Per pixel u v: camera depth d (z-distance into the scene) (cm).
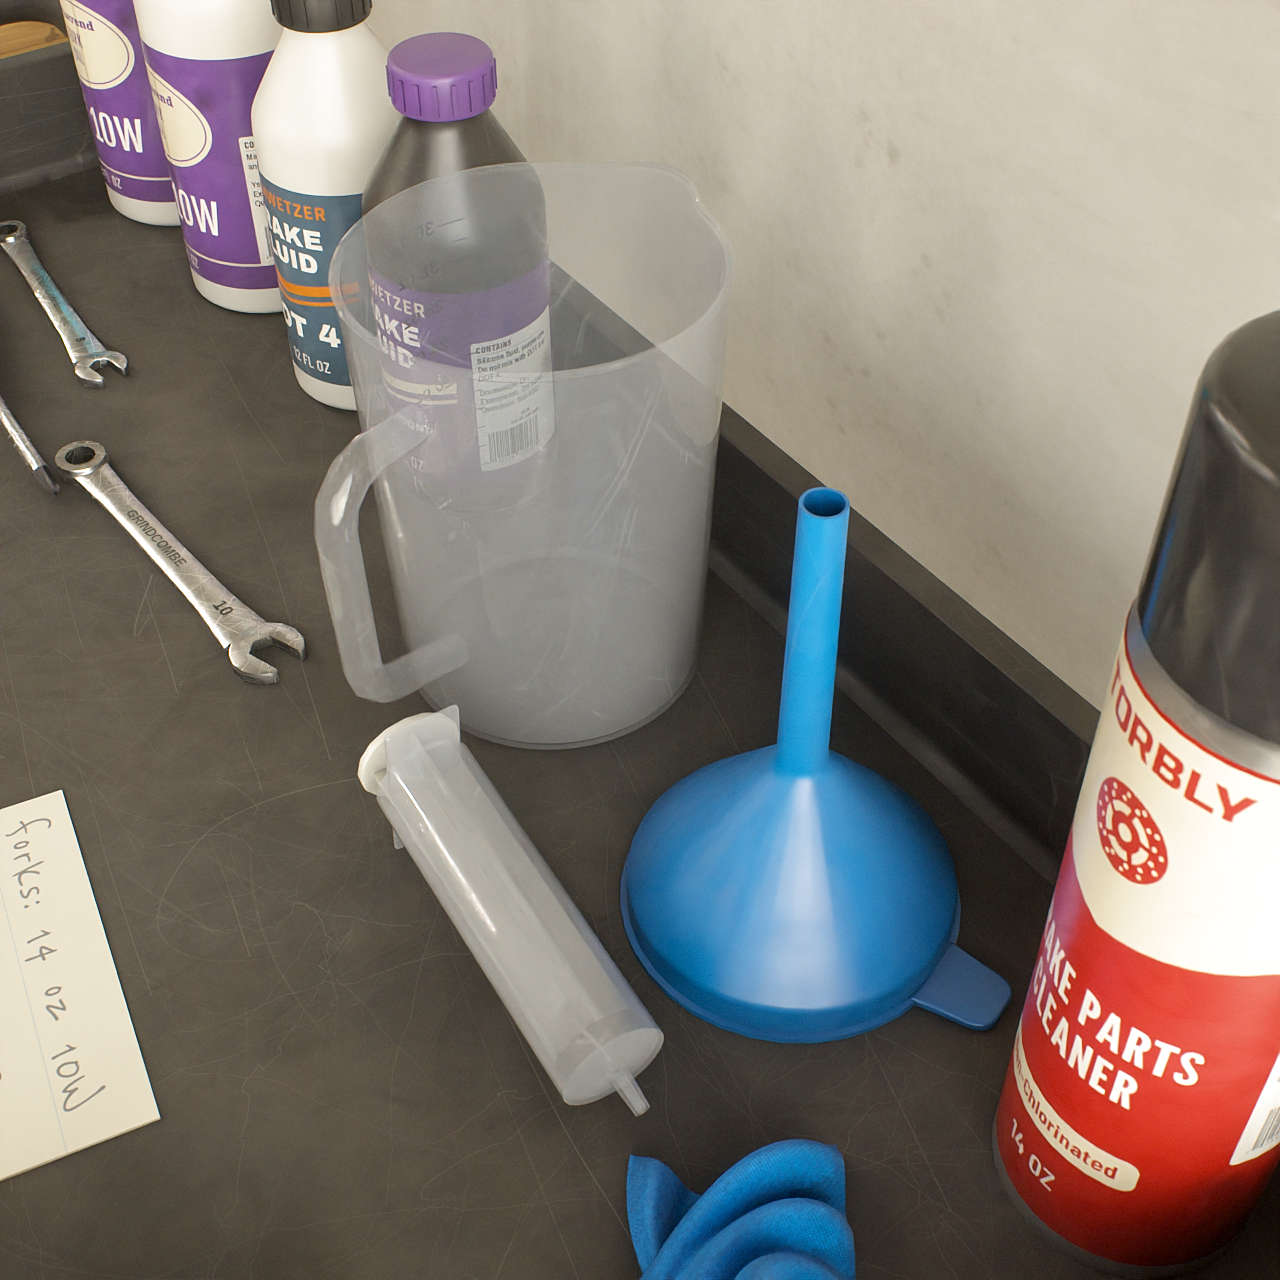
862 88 61.8
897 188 62.4
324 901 50.4
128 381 69.4
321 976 48.5
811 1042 46.7
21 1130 44.9
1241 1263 42.1
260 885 50.8
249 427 67.1
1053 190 55.7
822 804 45.7
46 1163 44.3
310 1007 47.7
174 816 52.8
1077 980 36.6
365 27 59.8
